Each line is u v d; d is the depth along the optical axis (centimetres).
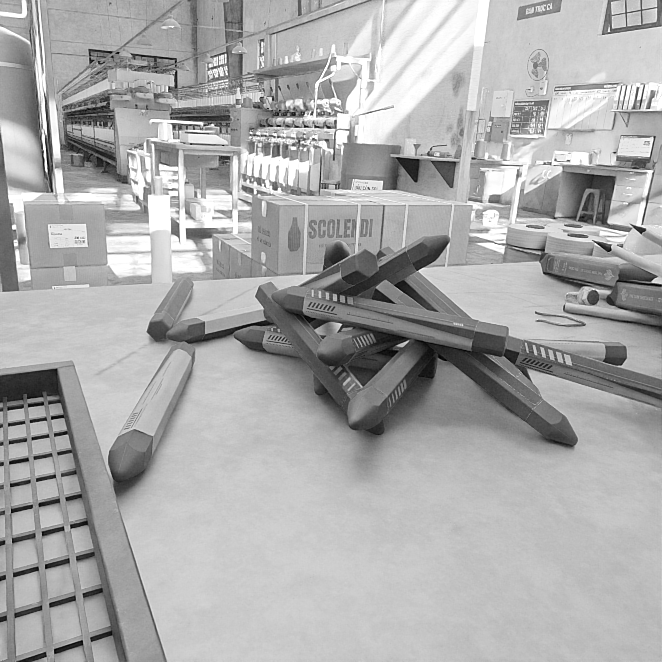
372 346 28.2
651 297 41.7
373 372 32.0
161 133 542.9
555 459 24.1
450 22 500.3
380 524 19.4
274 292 30.3
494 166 530.1
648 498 21.7
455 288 51.7
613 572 17.8
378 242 244.8
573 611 16.2
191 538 18.2
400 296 29.6
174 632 14.8
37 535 17.5
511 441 25.4
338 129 575.2
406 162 552.7
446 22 505.0
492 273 58.7
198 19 2549.4
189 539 18.2
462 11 485.7
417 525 19.5
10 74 375.4
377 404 22.7
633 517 20.5
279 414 26.6
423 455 23.8
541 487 22.0
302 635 14.9
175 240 505.1
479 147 527.9
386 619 15.6
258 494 20.6
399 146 563.3
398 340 32.0
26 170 397.3
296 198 244.4
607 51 795.2
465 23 483.8
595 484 22.5
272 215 227.4
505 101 952.8
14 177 392.1
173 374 26.9
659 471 23.6
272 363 32.5
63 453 22.4
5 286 193.5
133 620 13.3
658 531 19.9
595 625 15.8
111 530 16.3
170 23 1277.0
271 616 15.5
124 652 12.6
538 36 897.9
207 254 455.6
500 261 494.1
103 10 2410.3
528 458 24.1
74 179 995.4
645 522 20.3
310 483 21.5
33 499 19.2
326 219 230.7
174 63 2342.9
